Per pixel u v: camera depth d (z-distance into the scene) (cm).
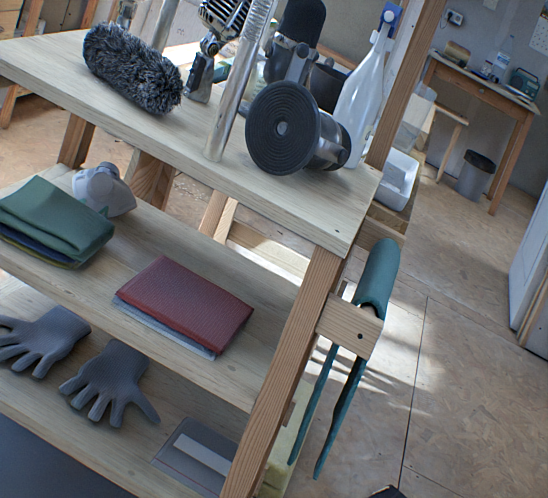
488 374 359.6
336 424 120.5
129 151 408.2
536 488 287.1
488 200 680.0
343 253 107.7
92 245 129.1
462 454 286.8
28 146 358.6
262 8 107.0
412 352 345.2
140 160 177.1
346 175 136.3
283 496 224.1
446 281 446.2
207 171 109.4
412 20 388.4
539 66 662.7
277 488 215.8
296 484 231.5
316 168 126.8
